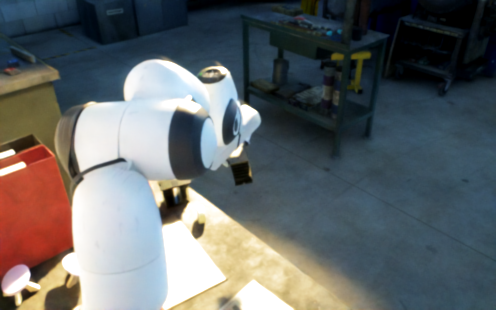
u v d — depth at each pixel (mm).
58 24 5700
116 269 500
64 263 1148
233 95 989
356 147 3159
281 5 3362
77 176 514
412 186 2757
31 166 1083
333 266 2195
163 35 5440
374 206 2592
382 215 2523
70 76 4329
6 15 5243
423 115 3576
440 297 2028
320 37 2710
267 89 3370
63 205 1193
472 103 3759
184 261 1222
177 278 1170
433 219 2490
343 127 2936
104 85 4135
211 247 1271
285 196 2679
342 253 2270
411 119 3518
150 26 5449
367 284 2096
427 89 4012
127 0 5097
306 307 1091
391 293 2050
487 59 3906
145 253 513
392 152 3099
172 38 5336
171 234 1315
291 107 3187
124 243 494
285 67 3480
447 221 2475
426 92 3957
